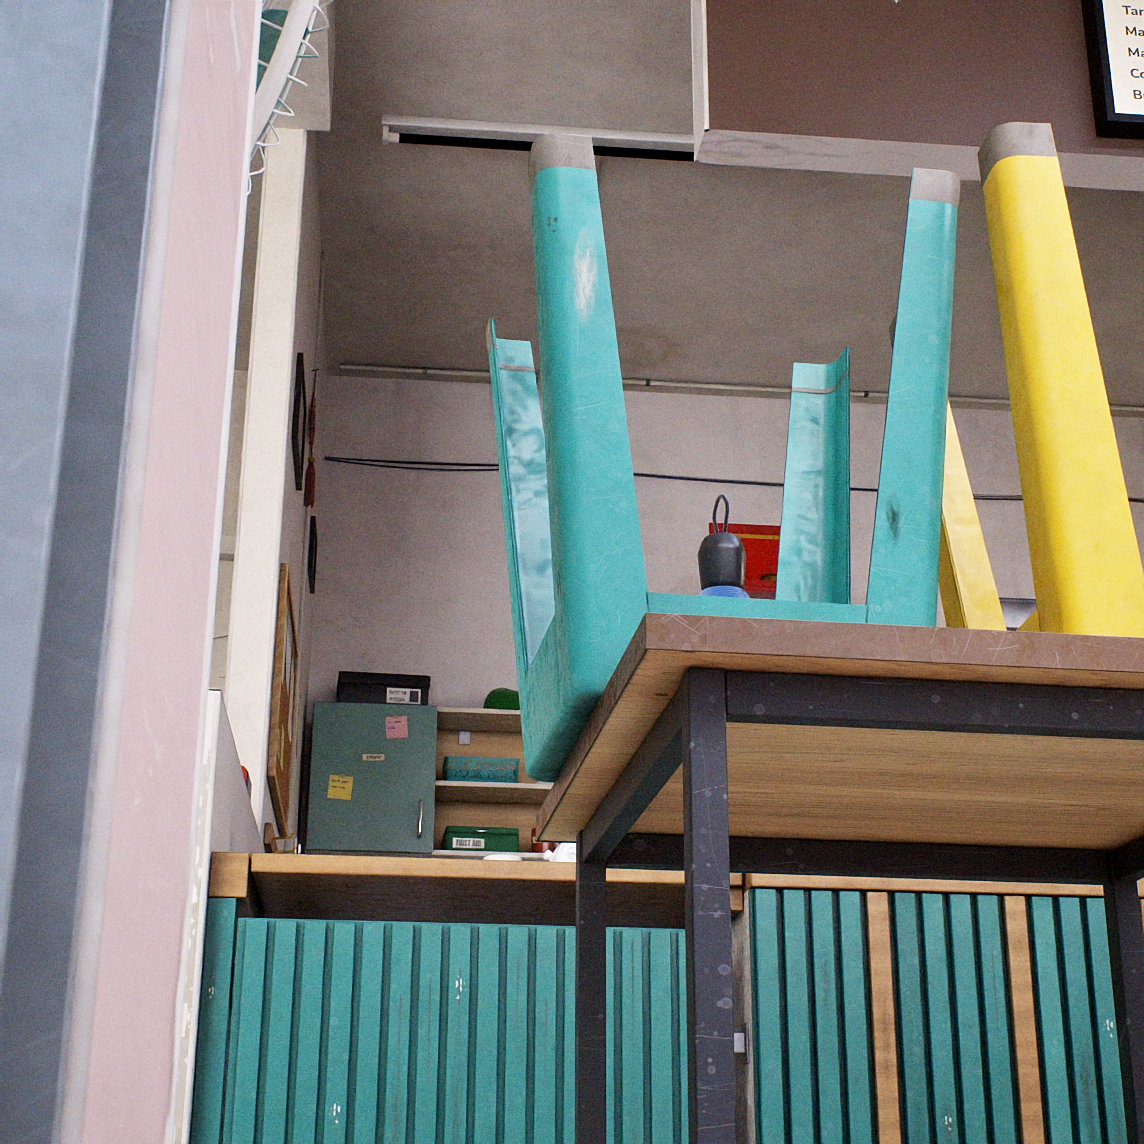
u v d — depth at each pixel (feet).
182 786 1.886
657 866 5.382
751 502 20.951
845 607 4.472
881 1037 9.030
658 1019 9.045
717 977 3.599
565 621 4.416
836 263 18.450
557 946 9.154
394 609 20.075
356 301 19.309
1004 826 5.281
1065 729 3.889
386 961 9.045
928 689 3.877
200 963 8.823
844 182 17.031
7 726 1.085
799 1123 8.848
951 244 4.794
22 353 1.170
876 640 3.772
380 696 18.982
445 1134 8.756
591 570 4.398
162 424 1.603
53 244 1.199
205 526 2.006
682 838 5.415
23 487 1.138
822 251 18.228
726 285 18.901
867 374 20.819
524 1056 8.919
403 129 16.114
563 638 4.449
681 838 5.415
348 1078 8.833
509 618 20.170
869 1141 8.850
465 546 20.416
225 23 1.991
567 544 4.432
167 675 1.717
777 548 20.723
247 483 13.748
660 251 18.261
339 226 17.870
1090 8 12.134
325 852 18.343
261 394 14.015
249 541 13.589
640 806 4.626
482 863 9.256
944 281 4.753
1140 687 3.937
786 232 17.890
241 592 13.444
